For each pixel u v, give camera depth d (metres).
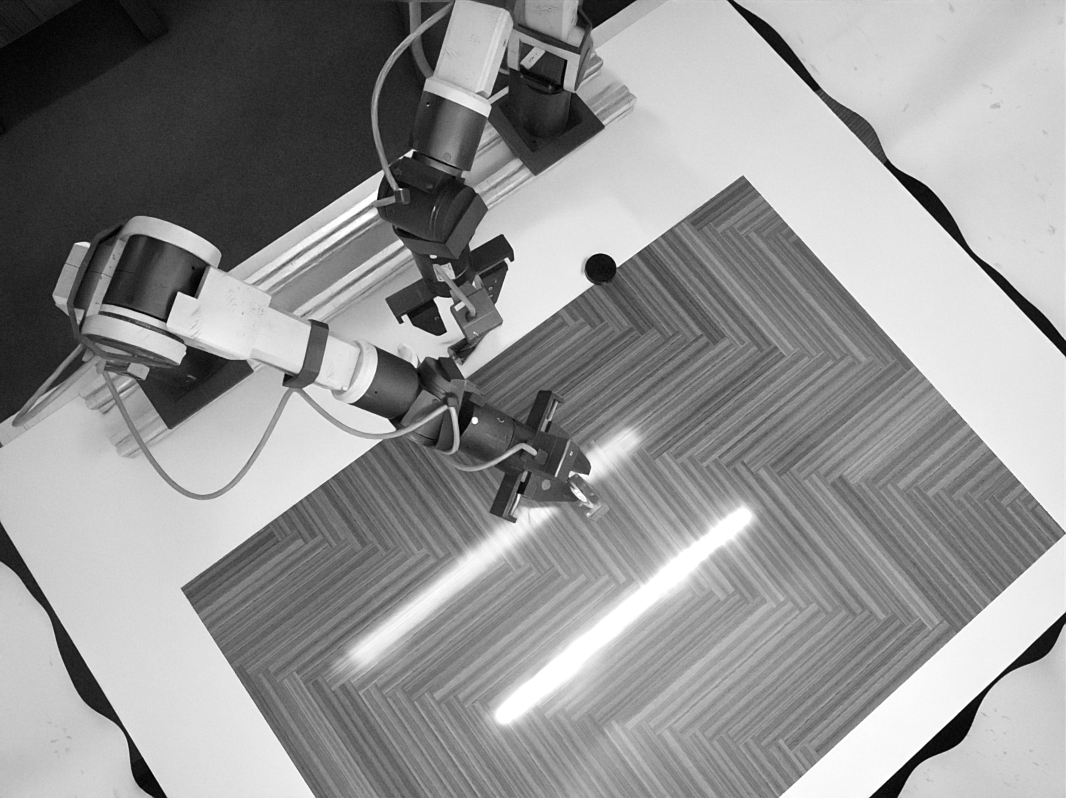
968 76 0.759
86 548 0.792
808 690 0.774
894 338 0.866
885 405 0.845
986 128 0.790
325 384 0.516
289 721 0.756
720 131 0.923
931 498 0.822
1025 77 0.715
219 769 0.746
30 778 0.607
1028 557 0.810
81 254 0.458
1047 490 0.829
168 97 1.824
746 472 0.824
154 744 0.750
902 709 0.773
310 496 0.808
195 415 0.826
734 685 0.773
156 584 0.785
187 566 0.790
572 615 0.786
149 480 0.810
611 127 0.921
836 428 0.838
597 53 0.945
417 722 0.758
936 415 0.844
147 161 1.784
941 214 1.797
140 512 0.802
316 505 0.806
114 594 0.782
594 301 0.866
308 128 1.813
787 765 0.757
